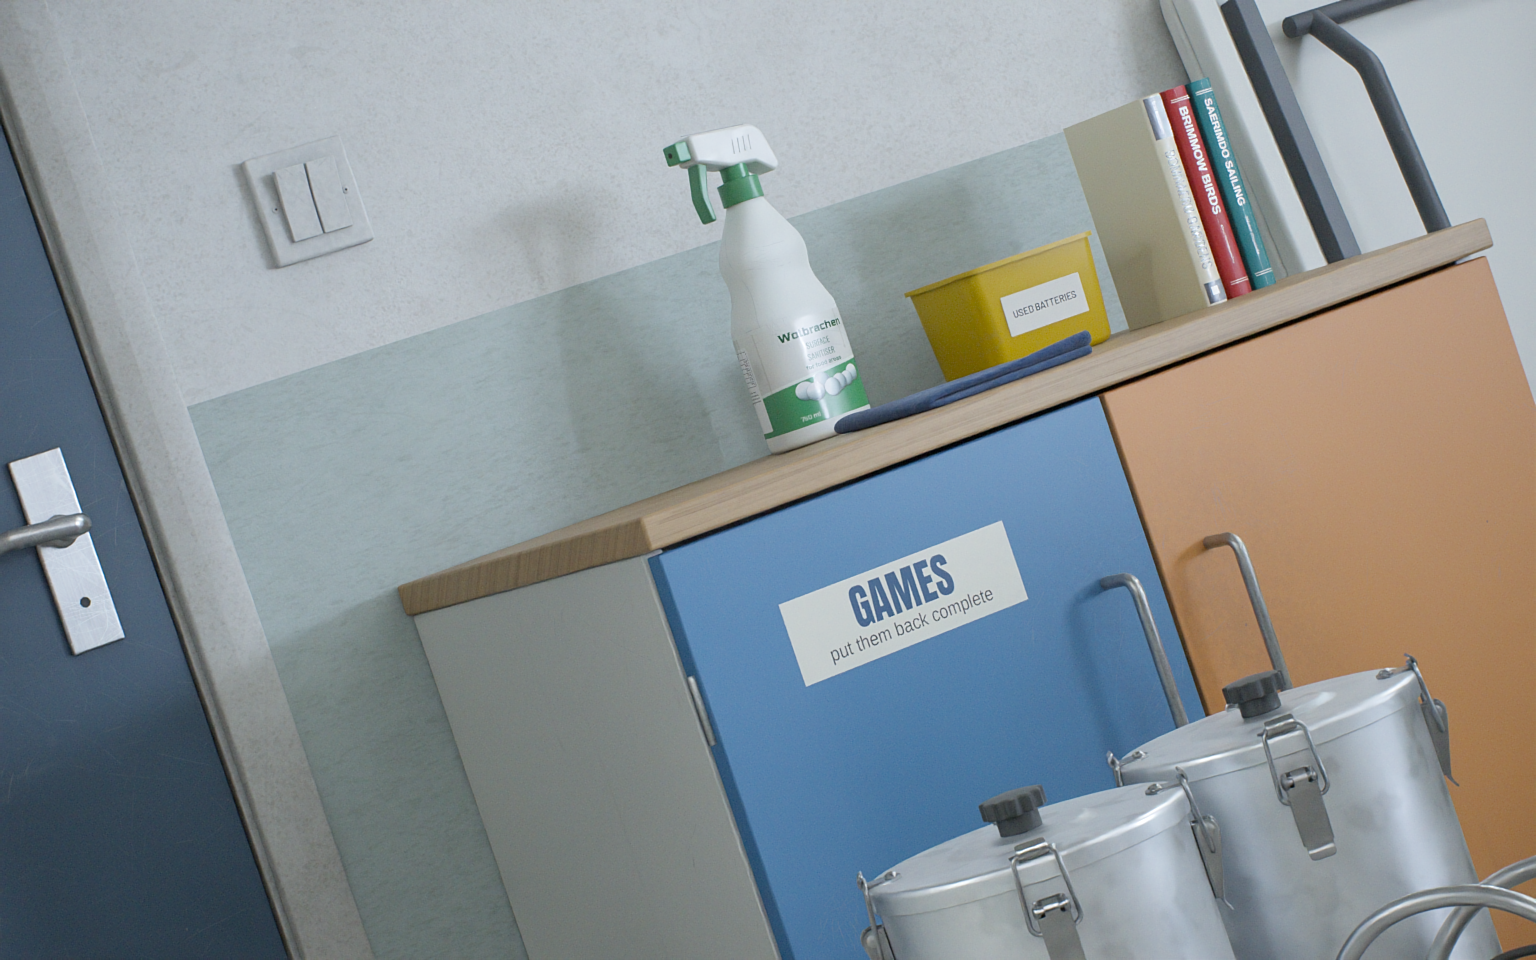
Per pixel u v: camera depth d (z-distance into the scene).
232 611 2.865
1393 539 2.936
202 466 2.869
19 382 2.824
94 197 2.856
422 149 3.015
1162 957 1.737
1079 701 2.770
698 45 3.156
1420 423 2.966
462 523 2.986
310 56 2.977
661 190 3.119
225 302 2.912
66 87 2.858
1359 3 3.447
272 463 2.913
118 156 2.886
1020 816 1.789
